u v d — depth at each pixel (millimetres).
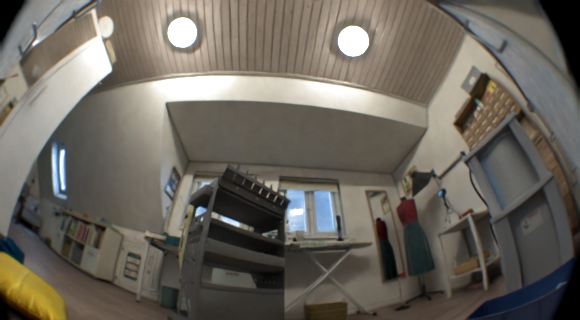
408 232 2021
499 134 461
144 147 1984
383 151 2670
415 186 1951
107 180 1977
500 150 461
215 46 1668
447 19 1050
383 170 3080
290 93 2041
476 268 840
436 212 1958
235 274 1534
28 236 687
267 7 1345
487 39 180
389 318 1140
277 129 2385
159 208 2076
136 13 1116
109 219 2034
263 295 1004
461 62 1321
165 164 2144
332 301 1866
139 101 1911
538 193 228
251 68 1919
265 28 1534
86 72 886
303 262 2150
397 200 2813
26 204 1107
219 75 1963
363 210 2656
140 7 1074
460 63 1343
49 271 473
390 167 3003
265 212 1379
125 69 1665
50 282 353
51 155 1784
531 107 287
